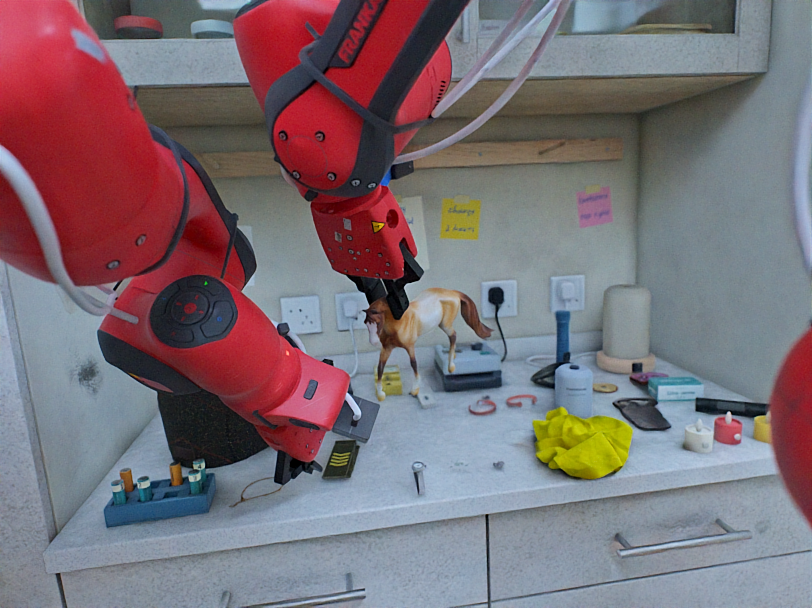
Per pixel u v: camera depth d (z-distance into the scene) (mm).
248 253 558
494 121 1185
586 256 1274
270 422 550
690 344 1121
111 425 847
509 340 1269
